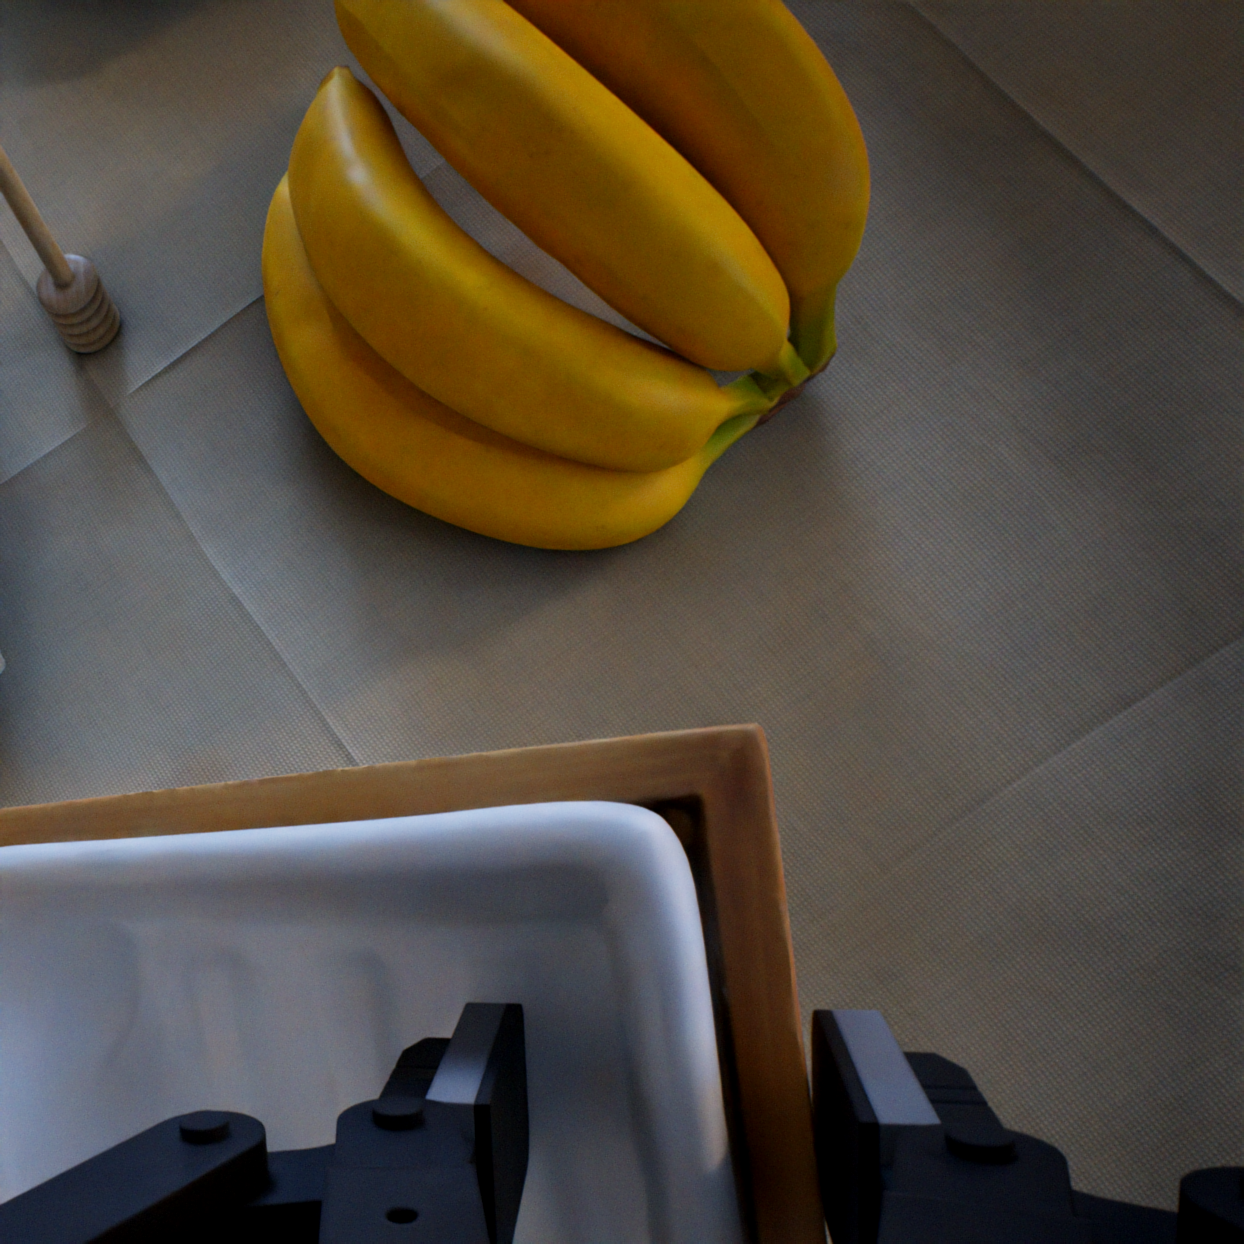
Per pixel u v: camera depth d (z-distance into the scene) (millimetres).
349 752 368
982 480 334
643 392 307
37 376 425
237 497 395
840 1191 129
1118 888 307
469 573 369
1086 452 328
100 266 426
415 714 365
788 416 351
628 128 289
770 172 289
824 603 339
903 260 351
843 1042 135
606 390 307
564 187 293
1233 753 306
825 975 322
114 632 398
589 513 337
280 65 421
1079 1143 299
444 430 342
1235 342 323
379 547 378
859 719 331
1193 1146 293
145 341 415
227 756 379
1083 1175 298
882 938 319
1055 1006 306
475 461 340
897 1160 106
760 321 298
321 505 386
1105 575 321
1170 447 323
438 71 308
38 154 443
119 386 415
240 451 398
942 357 343
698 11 286
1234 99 334
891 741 328
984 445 335
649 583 353
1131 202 337
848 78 365
